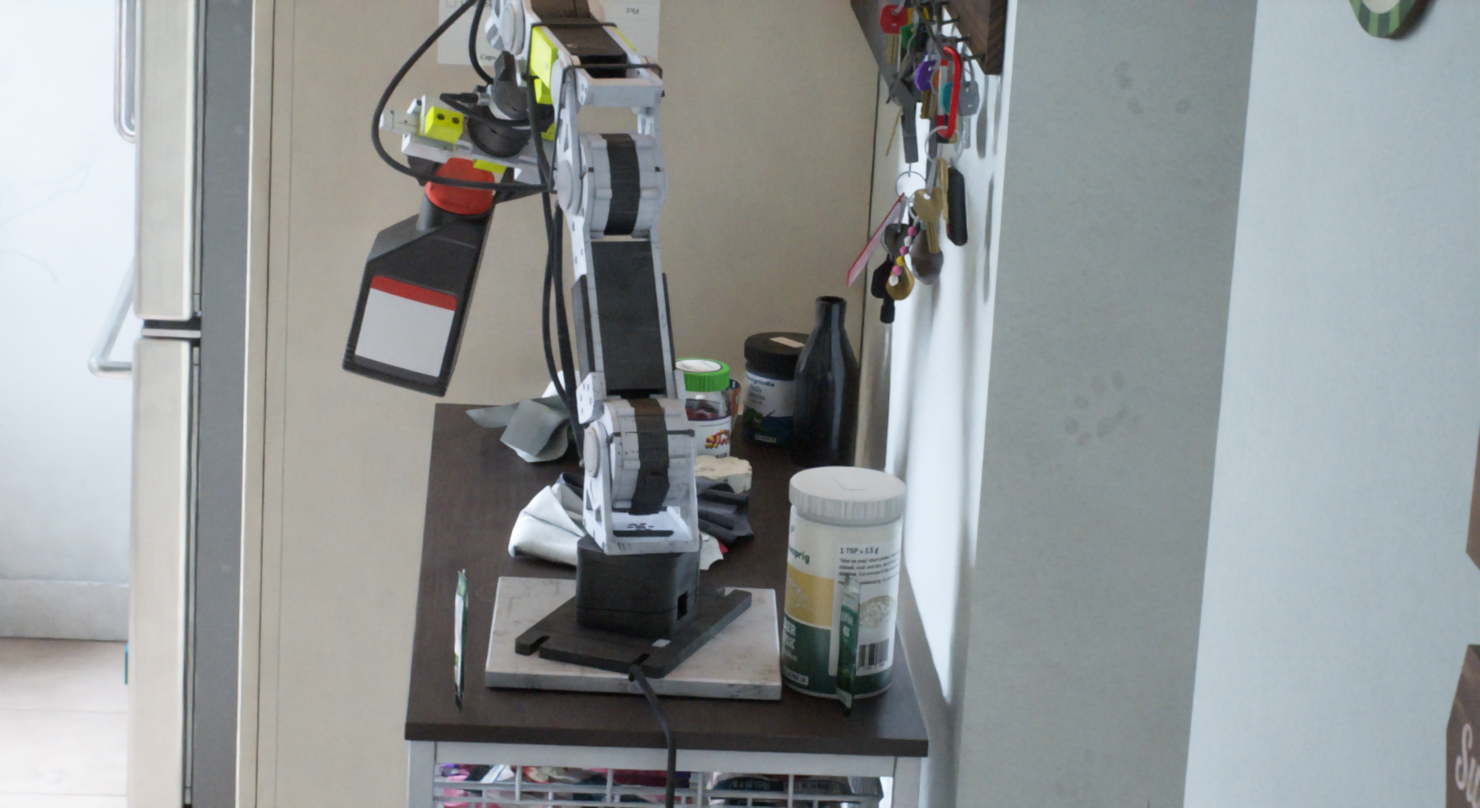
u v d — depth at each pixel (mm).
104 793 4931
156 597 4530
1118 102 2798
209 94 4369
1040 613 2902
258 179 3769
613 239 3800
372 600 3888
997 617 2901
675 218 3798
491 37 3397
